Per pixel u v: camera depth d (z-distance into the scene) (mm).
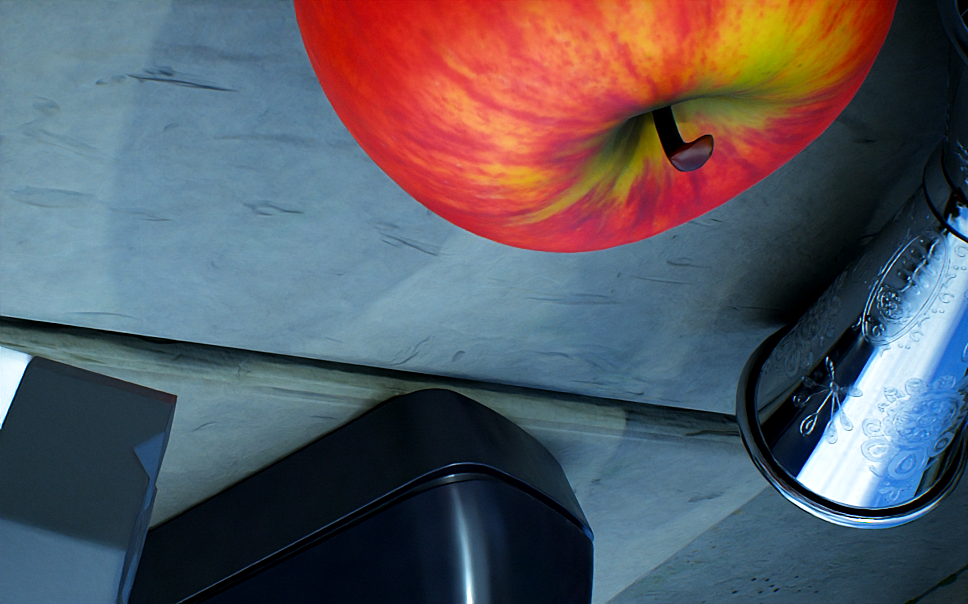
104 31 249
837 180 325
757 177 209
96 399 119
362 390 353
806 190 325
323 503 350
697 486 420
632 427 393
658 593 2065
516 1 180
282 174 285
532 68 182
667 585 2051
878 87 303
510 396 375
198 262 299
